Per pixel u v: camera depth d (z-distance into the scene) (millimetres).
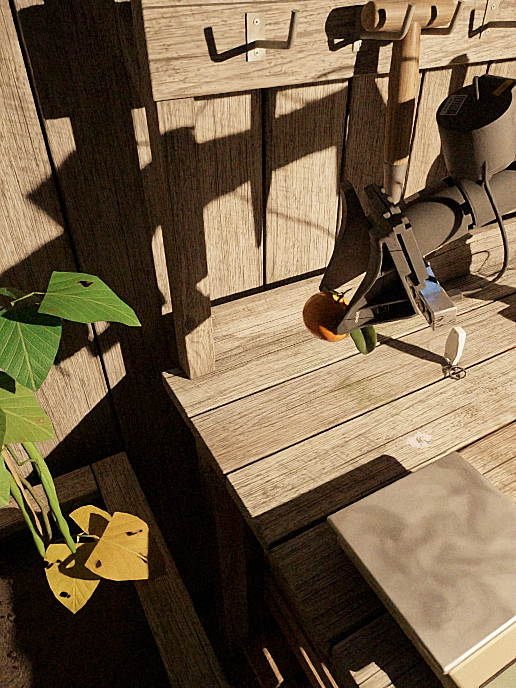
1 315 464
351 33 588
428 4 561
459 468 592
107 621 715
